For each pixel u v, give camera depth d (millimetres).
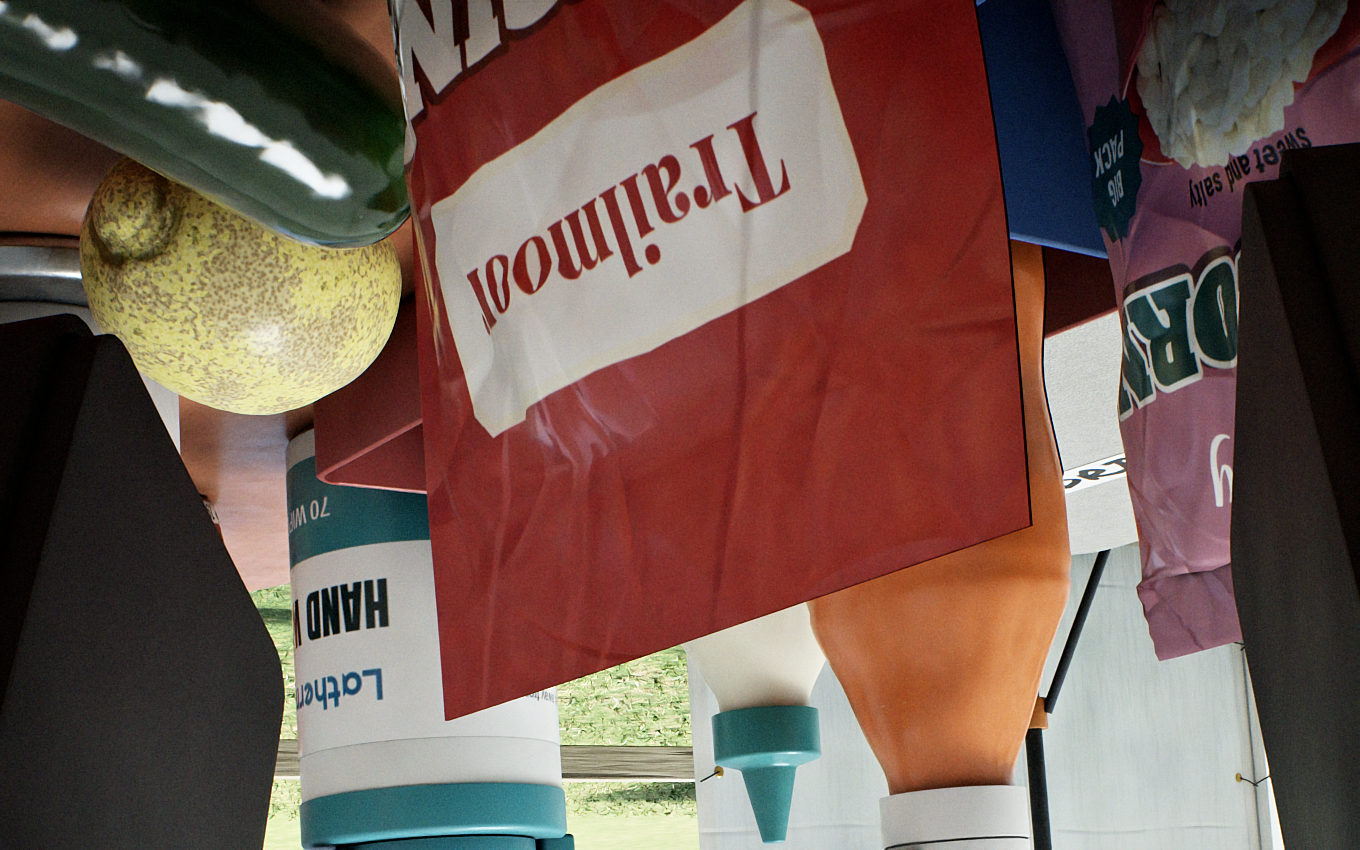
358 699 786
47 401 100
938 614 537
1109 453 1106
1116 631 4119
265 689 123
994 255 219
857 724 3697
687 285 260
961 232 223
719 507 262
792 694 633
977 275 221
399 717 782
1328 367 88
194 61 404
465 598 318
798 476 248
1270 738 110
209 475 873
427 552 788
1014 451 216
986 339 220
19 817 90
